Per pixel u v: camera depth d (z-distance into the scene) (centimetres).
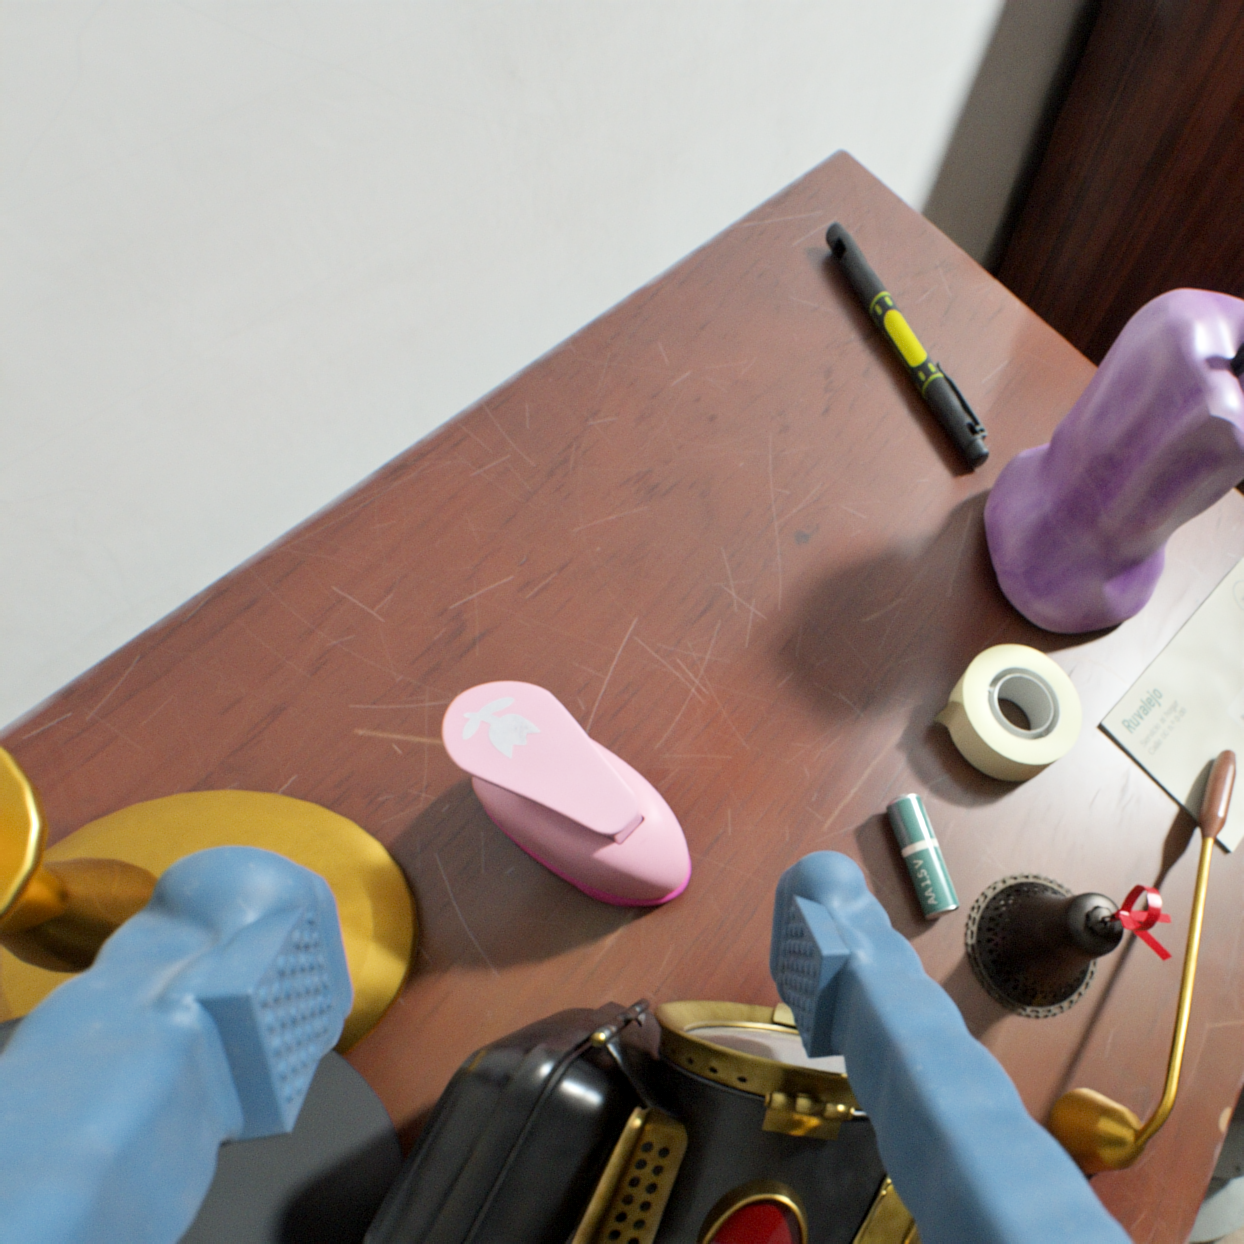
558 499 24.7
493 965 20.6
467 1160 12.5
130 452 18.2
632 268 29.3
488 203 22.4
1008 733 26.6
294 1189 15.0
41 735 18.3
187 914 9.6
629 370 27.0
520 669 22.9
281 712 20.3
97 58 13.9
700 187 29.8
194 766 19.3
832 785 25.7
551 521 24.5
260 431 20.6
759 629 26.2
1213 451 22.8
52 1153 6.2
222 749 19.6
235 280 17.9
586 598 24.2
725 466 27.4
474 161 21.2
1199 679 33.4
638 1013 17.7
